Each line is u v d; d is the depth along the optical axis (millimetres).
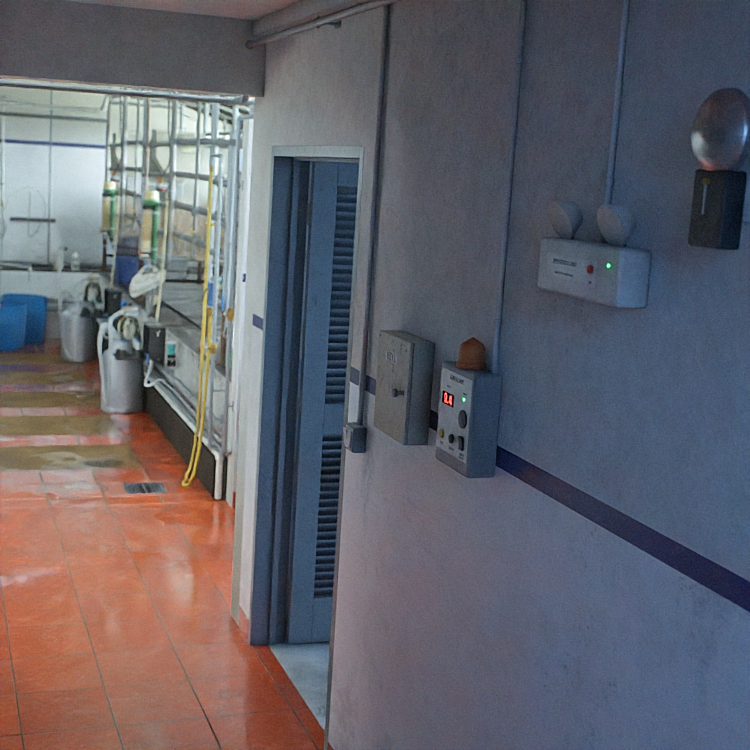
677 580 2117
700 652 2051
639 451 2235
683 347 2103
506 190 2723
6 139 13343
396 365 3232
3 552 6001
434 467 3165
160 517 6767
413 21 3314
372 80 3629
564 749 2499
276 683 4687
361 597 3711
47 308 13002
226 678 4702
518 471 2705
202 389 7851
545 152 2587
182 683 4630
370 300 3629
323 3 3901
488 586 2851
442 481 3114
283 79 4576
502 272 2752
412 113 3319
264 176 4840
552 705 2549
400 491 3398
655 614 2182
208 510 6965
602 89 2363
